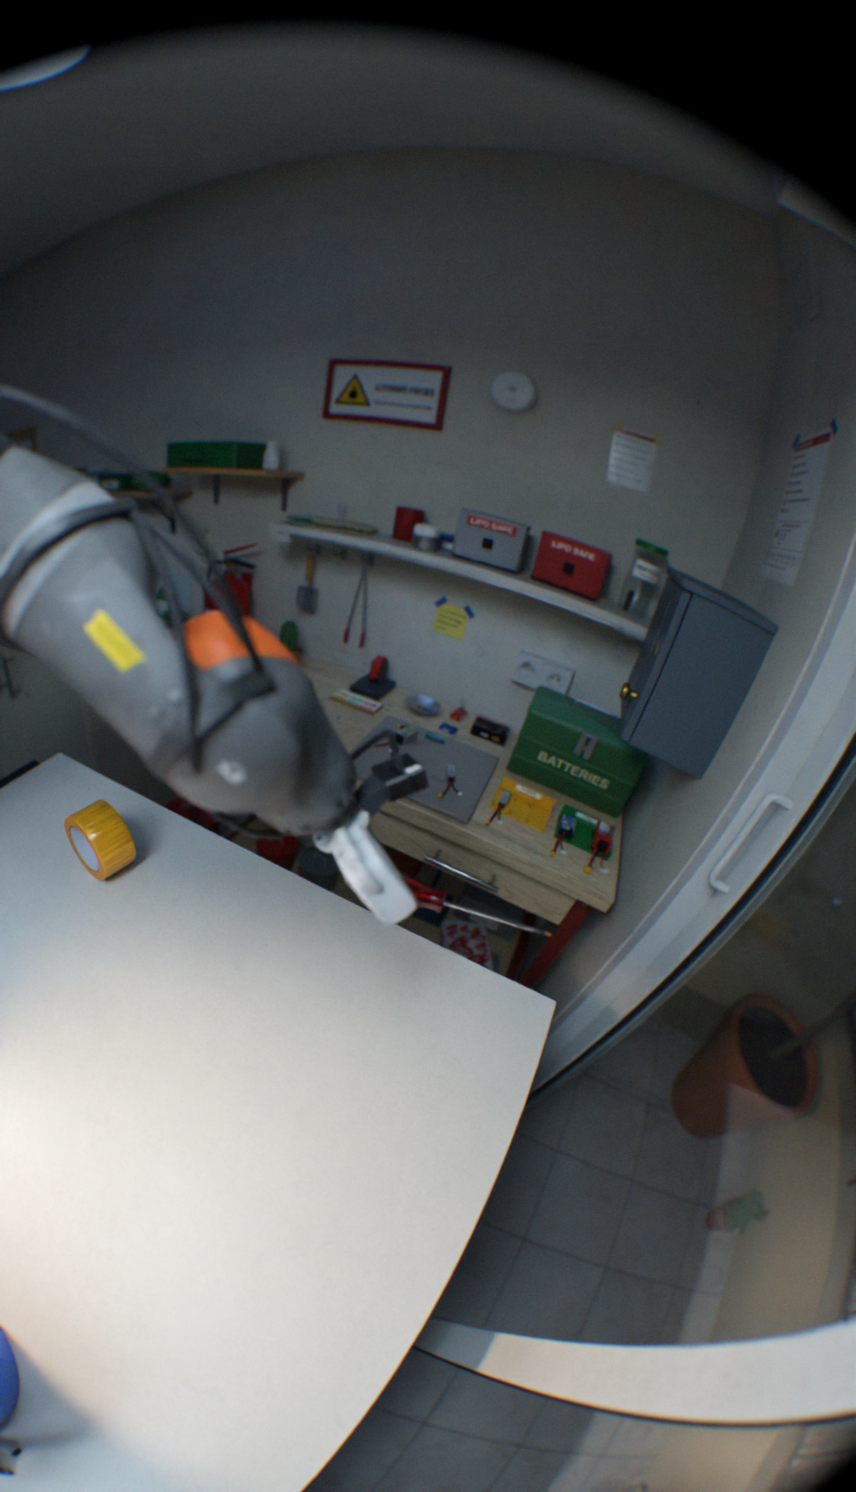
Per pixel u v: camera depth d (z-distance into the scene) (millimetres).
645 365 594
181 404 1196
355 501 1179
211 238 740
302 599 1420
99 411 1324
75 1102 504
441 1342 461
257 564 1449
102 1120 494
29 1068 524
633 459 762
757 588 592
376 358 887
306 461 1165
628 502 833
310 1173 478
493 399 820
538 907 998
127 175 455
